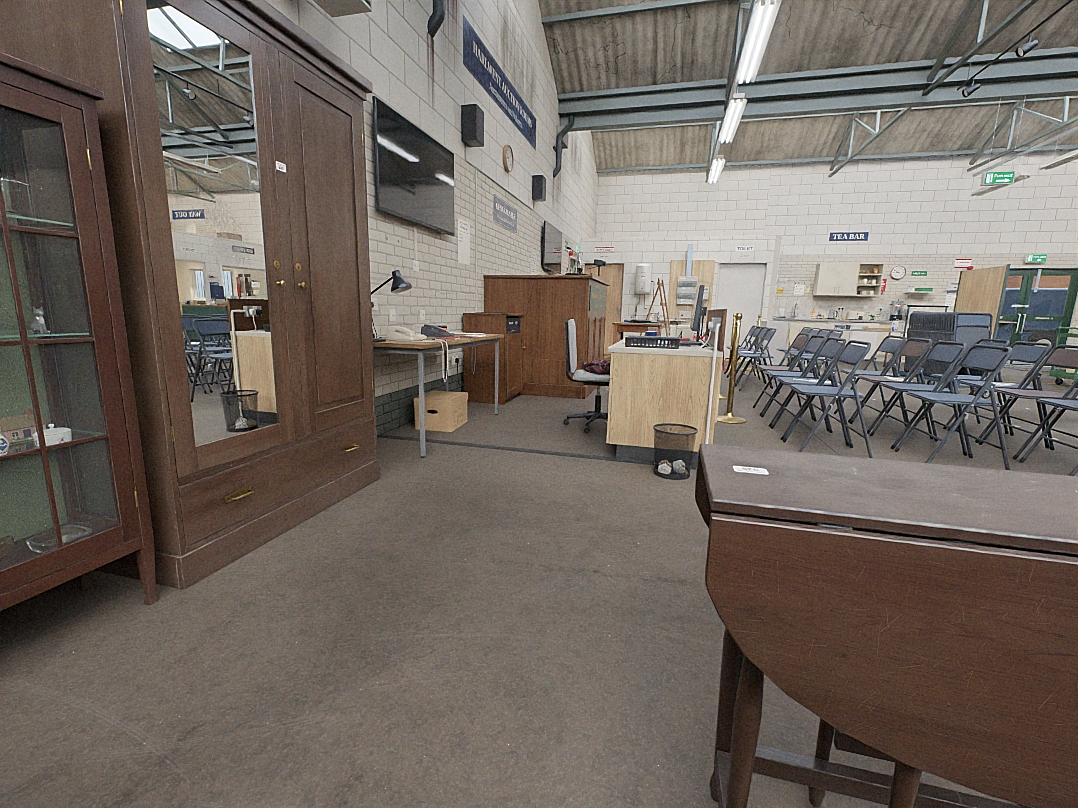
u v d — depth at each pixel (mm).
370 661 1346
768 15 4198
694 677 1315
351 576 1766
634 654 1398
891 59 6793
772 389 6476
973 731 602
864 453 3525
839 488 708
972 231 10643
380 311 3605
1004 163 9327
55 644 1383
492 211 5633
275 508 2037
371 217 3423
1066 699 569
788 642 643
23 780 991
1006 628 573
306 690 1239
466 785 1002
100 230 1356
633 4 6571
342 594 1655
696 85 7495
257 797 968
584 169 10731
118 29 1354
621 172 12311
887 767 1065
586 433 3912
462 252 4905
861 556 601
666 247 10368
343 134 2281
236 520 1852
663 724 1162
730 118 6436
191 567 1677
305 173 2069
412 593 1670
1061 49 6335
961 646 589
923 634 598
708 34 6826
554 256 8323
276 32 1854
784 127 10330
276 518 2035
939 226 10783
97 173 1339
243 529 1877
